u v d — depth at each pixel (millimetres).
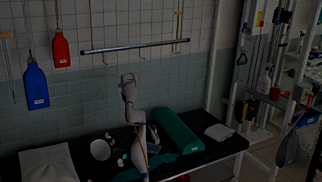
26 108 2204
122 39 2375
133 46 1799
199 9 2633
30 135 2303
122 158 2135
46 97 1388
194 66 2864
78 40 2200
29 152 2041
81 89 2366
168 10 2481
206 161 2225
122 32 2351
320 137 1971
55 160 1971
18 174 1961
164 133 2477
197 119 2703
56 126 2383
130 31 2382
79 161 2107
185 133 2308
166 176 2065
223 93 3220
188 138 2248
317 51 3509
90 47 2267
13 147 2272
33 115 2252
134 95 1842
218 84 3127
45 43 2091
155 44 1870
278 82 3538
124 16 2307
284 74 3535
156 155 2174
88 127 2536
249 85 3210
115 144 2311
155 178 2017
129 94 1835
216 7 2652
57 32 1826
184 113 2797
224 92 3222
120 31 2339
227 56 3032
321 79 2720
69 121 2424
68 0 2056
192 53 2789
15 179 1918
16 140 2262
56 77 2226
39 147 2303
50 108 2298
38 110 2256
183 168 2123
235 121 3334
